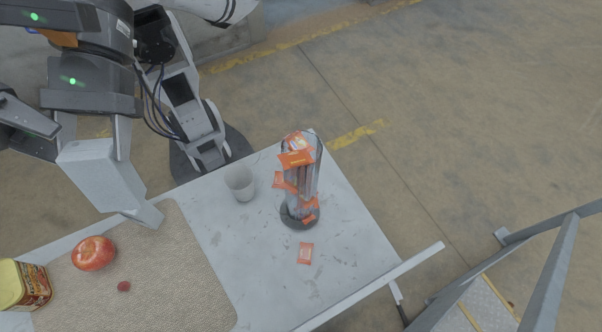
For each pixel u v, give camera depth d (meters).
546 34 2.387
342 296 0.646
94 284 0.642
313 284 0.656
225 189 0.756
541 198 1.718
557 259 0.712
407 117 1.969
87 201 1.646
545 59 2.255
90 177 0.382
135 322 0.610
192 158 1.398
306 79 2.104
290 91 2.049
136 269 0.658
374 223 0.724
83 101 0.354
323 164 0.797
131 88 0.390
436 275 1.505
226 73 2.115
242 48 2.213
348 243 0.700
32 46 1.571
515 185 1.753
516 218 1.658
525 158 1.842
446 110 2.005
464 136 1.909
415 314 1.420
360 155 1.824
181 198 0.742
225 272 0.663
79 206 1.631
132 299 0.630
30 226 1.575
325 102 2.011
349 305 0.453
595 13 2.511
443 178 1.764
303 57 2.207
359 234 0.711
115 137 0.371
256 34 2.190
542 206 1.695
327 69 2.155
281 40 2.287
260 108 1.974
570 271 1.532
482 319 1.247
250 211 0.731
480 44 2.321
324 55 2.222
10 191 1.663
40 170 1.727
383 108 1.999
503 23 2.444
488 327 1.234
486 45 2.317
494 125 1.956
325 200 0.749
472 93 2.082
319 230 0.713
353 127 1.920
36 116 0.331
